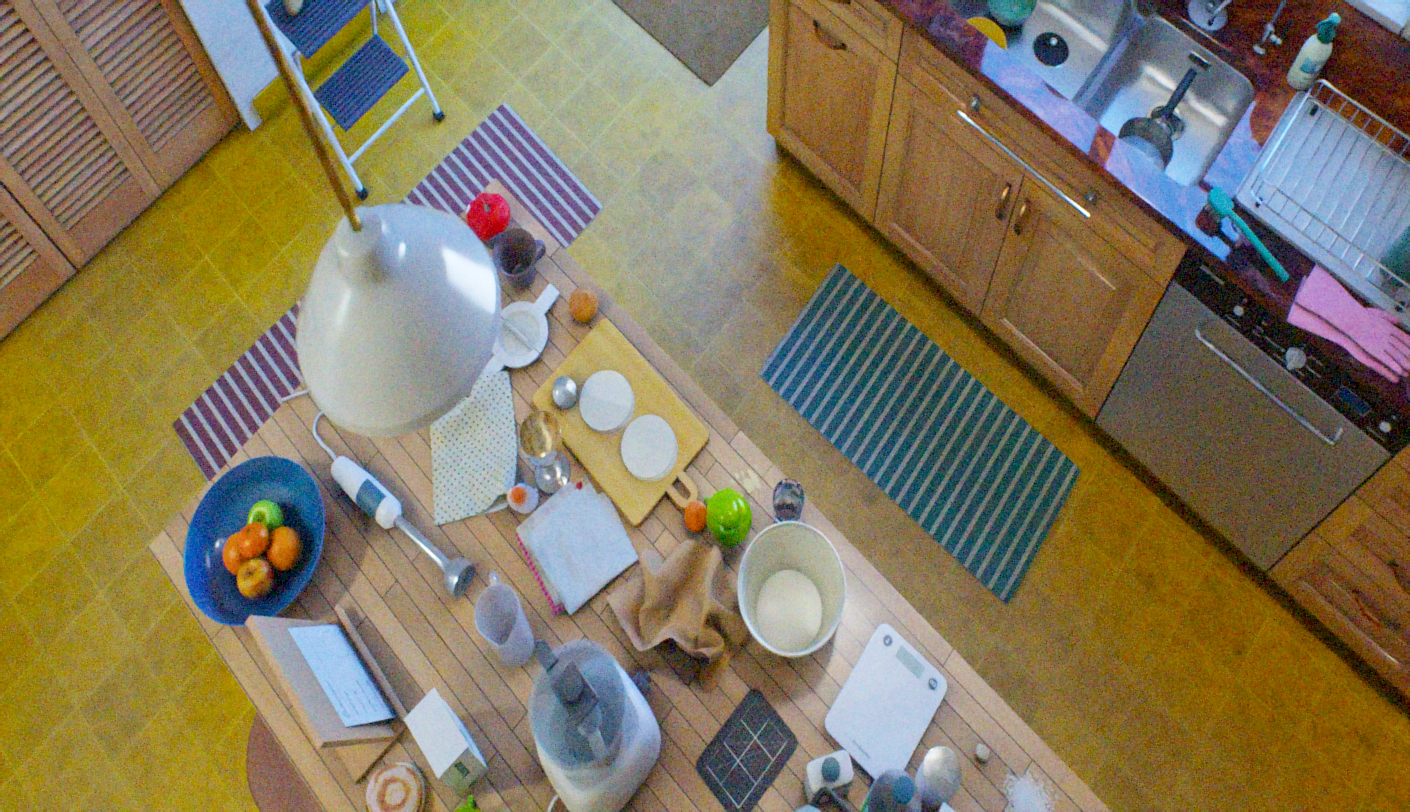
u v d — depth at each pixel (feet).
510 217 7.969
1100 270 8.819
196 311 11.231
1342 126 8.097
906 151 9.898
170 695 9.588
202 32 11.047
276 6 10.853
